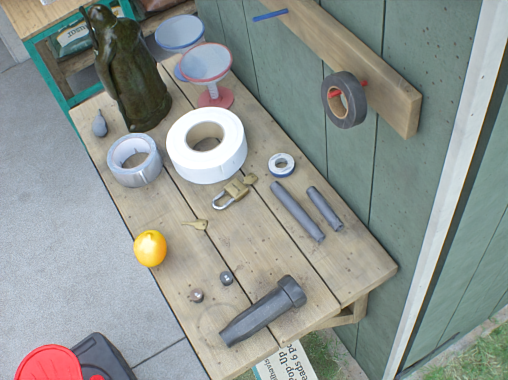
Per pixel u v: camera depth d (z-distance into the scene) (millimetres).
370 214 943
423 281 893
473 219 798
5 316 1948
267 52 983
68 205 2183
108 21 986
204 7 1183
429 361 1666
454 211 771
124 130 1187
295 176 1061
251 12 947
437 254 824
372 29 623
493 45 463
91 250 2053
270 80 1050
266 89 1101
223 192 1051
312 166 1068
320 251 968
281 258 971
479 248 944
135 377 1724
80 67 2336
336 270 944
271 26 899
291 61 898
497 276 1233
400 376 1455
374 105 677
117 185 1108
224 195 1059
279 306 882
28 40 1649
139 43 1045
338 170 970
